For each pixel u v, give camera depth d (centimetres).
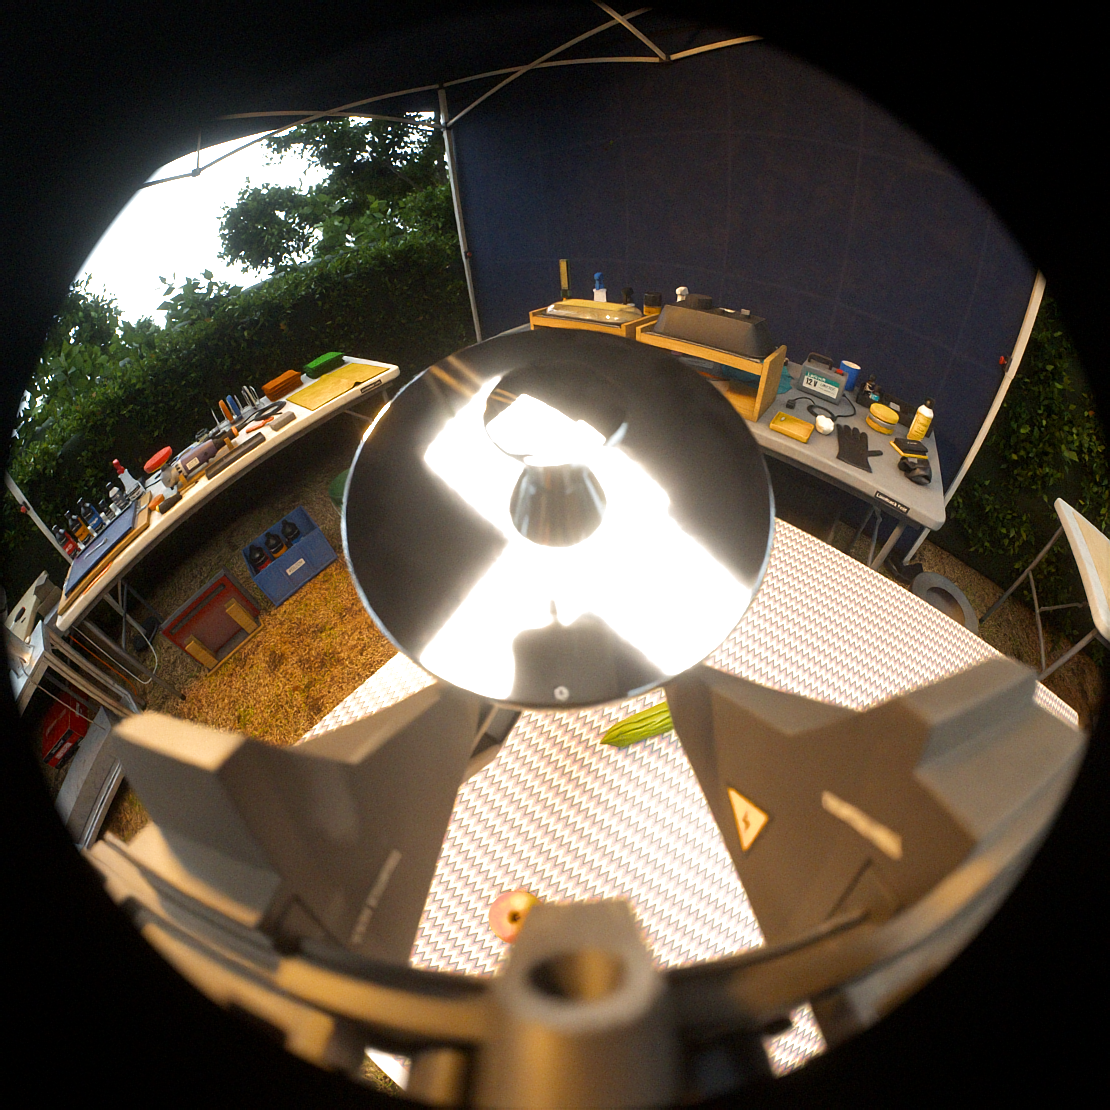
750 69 53.7
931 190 49.8
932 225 58.5
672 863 33.9
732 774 6.2
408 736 6.3
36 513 79.0
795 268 107.1
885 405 95.8
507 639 7.5
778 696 6.1
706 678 7.6
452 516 8.4
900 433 90.9
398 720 6.4
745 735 5.9
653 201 121.8
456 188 167.5
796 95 53.7
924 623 49.0
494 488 8.7
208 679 130.4
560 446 6.7
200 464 105.1
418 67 88.6
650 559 8.0
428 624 7.6
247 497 201.2
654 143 99.8
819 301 109.5
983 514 118.7
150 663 134.4
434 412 9.5
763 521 8.3
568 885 33.3
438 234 206.7
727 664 50.0
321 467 238.2
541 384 7.2
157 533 90.8
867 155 56.5
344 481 181.2
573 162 125.2
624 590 7.8
